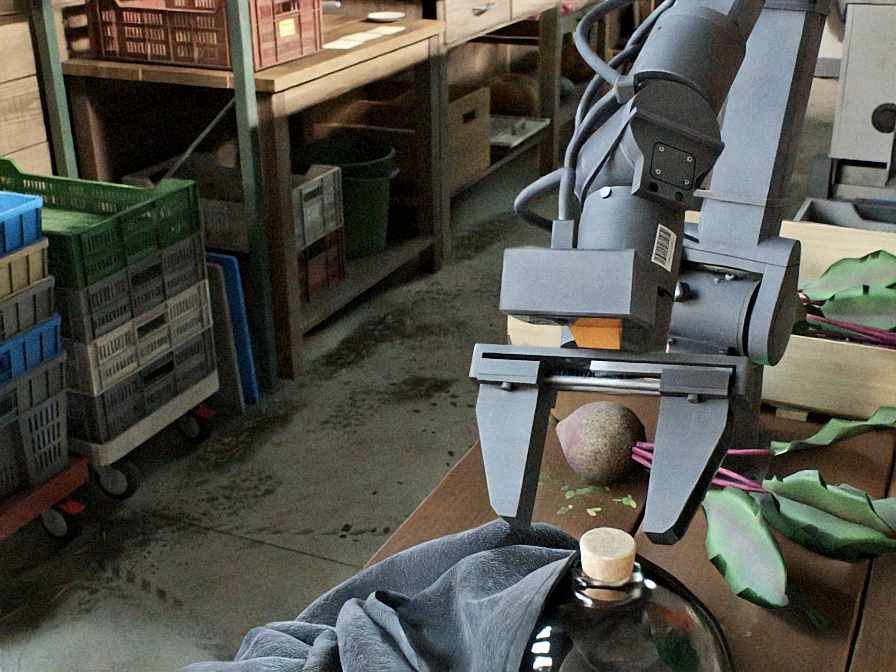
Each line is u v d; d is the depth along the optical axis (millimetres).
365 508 2461
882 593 751
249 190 2777
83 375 2339
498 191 4591
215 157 3659
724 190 843
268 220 2880
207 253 2741
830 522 746
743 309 826
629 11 7402
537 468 632
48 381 2213
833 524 745
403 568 720
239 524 2413
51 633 2094
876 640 708
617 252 547
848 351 926
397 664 604
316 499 2497
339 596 727
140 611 2149
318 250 3321
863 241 1183
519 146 4430
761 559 727
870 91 2258
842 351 928
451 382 3013
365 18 3555
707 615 599
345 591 727
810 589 756
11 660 2028
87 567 2279
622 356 618
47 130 2988
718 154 648
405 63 3343
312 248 3326
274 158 2804
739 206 837
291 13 2850
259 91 2752
